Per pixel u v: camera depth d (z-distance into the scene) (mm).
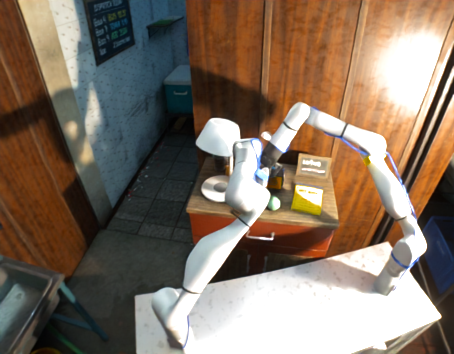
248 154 919
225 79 1331
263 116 1415
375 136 995
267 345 988
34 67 1403
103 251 2136
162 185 2759
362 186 1582
